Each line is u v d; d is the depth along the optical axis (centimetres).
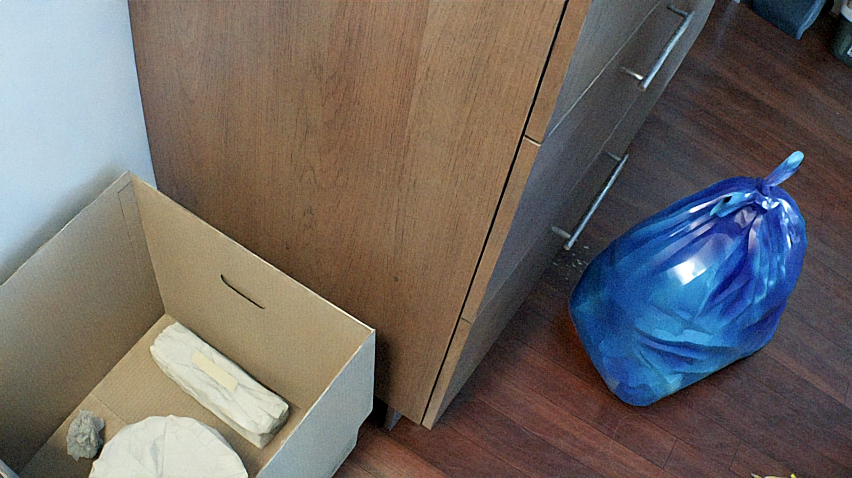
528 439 131.2
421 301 93.8
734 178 121.4
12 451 104.3
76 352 111.8
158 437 107.0
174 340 123.3
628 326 126.9
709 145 194.2
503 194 74.0
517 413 134.4
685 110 202.5
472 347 104.7
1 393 95.6
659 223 123.7
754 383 145.9
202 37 84.1
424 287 91.4
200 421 122.4
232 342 124.1
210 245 103.1
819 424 141.2
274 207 100.0
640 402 135.9
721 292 118.3
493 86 64.1
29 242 95.9
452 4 60.5
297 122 84.3
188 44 86.7
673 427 136.7
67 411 116.7
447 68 65.8
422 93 69.7
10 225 90.2
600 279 133.1
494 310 103.5
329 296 107.4
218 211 111.0
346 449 119.3
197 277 113.9
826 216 185.3
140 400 122.6
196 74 90.0
